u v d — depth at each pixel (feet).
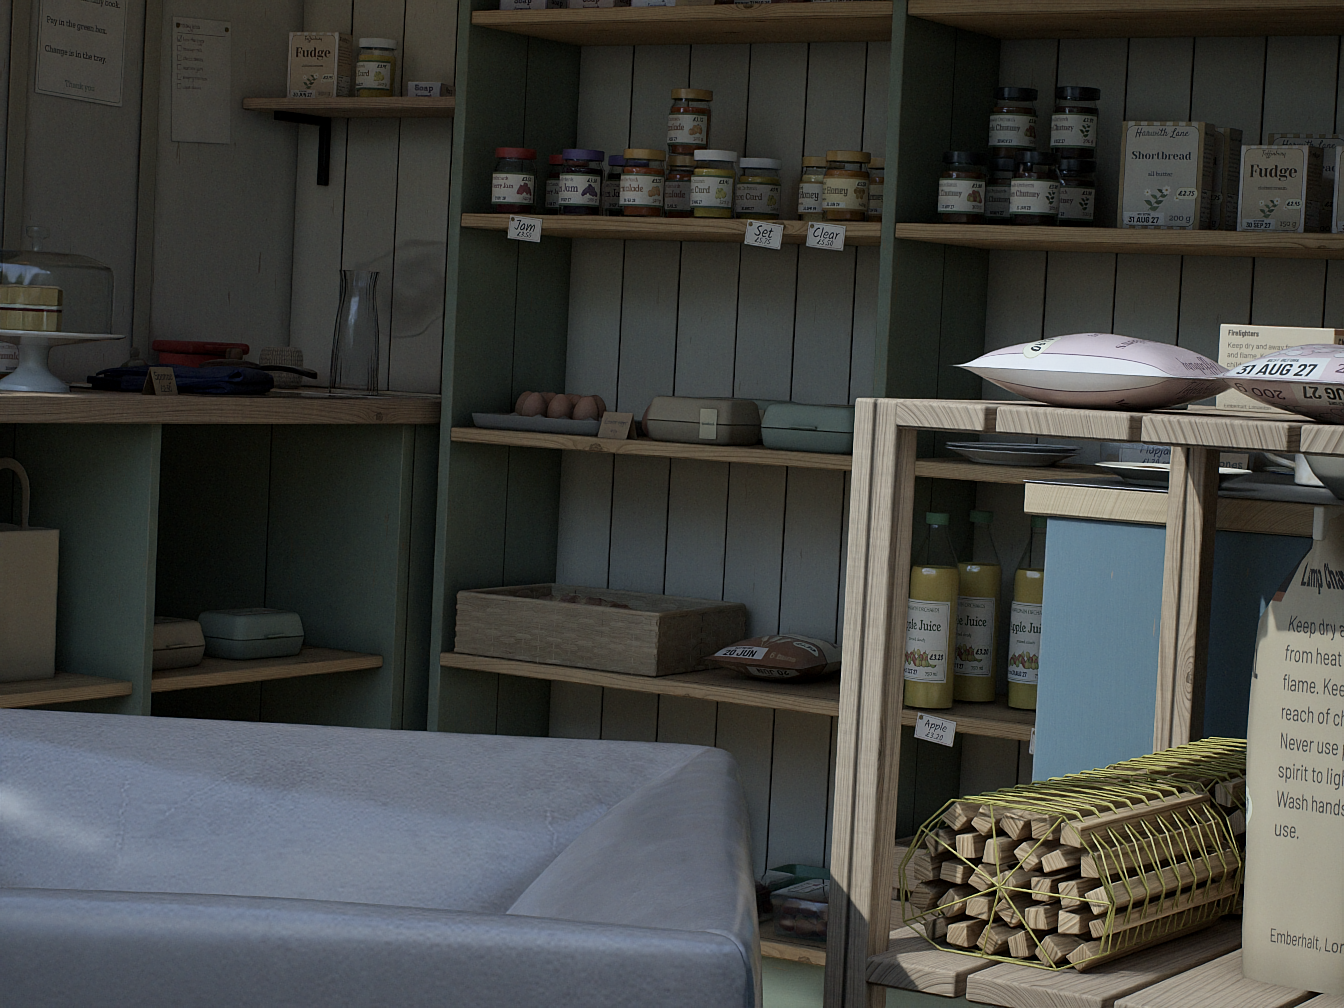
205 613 14.562
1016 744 14.343
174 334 16.023
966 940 6.815
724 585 15.250
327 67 16.248
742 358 15.157
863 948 6.726
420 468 15.073
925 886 6.910
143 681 13.387
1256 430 6.176
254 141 16.470
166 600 15.838
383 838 6.443
